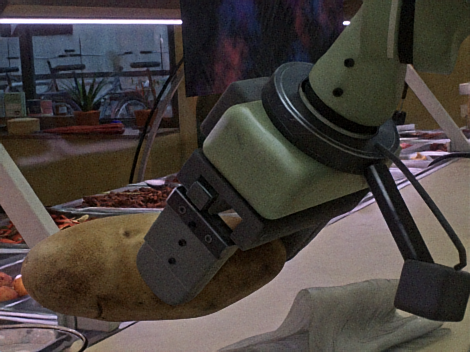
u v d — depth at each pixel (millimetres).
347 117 452
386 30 420
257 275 529
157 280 501
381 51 428
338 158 450
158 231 491
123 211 1978
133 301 523
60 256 527
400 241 444
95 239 528
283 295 967
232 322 880
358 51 436
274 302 942
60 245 532
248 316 897
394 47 425
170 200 481
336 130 456
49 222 883
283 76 469
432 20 410
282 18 1547
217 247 468
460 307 435
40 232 876
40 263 531
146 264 504
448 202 1469
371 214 1396
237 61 1405
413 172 2408
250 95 489
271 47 1511
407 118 5656
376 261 1098
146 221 537
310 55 1652
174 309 527
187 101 6240
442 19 408
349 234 1258
